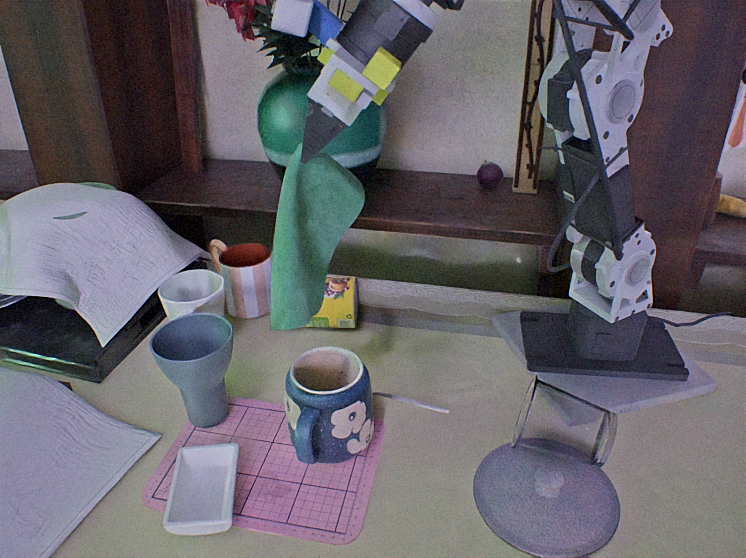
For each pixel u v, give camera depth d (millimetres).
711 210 922
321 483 581
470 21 1026
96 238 763
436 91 1105
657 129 787
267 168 1220
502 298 897
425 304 884
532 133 1026
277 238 497
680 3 700
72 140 1027
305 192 502
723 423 643
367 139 952
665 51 734
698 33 713
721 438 623
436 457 613
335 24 414
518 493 547
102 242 768
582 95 366
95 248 767
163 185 1141
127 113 1052
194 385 602
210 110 1236
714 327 816
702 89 745
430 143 1161
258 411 676
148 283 800
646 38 490
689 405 673
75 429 630
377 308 876
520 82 1059
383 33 398
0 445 559
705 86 743
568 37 365
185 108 1147
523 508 532
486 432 645
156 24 1104
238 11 913
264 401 692
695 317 840
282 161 967
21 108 1018
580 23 497
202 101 1229
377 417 669
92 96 971
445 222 960
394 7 389
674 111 769
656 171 816
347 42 418
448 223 956
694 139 781
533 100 1000
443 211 1001
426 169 1191
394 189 1098
